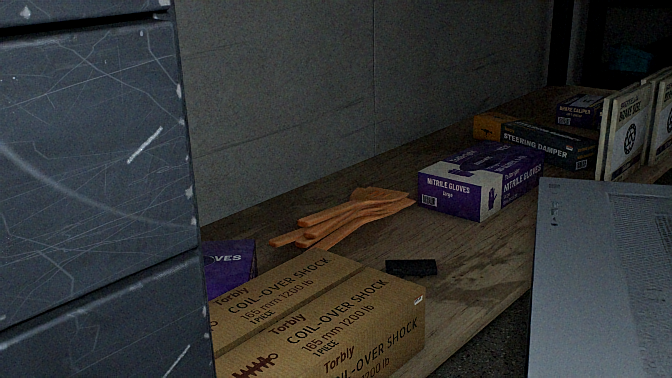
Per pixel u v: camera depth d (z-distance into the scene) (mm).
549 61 2049
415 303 740
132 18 292
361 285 758
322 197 1240
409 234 1076
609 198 600
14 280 241
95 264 264
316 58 1311
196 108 1116
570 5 1977
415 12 1528
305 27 1270
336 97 1382
